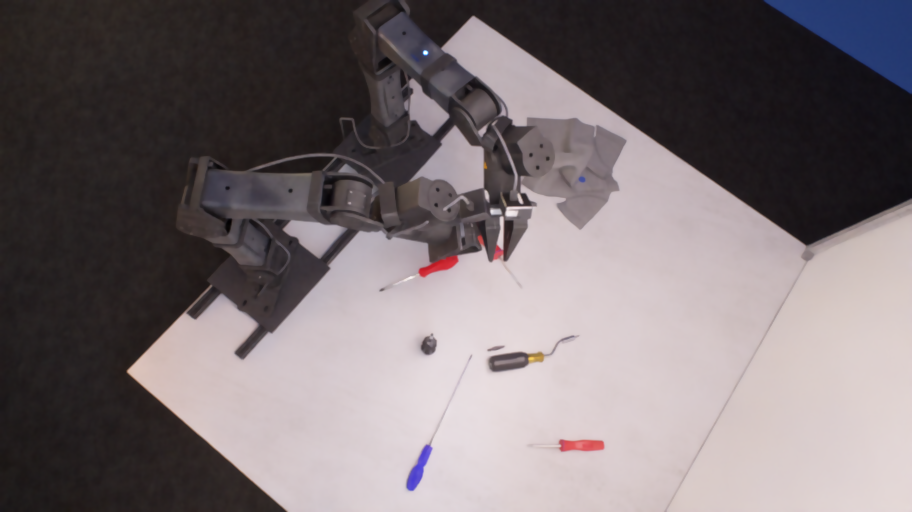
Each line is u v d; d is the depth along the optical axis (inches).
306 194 28.96
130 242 75.89
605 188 52.76
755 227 53.41
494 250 36.07
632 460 45.83
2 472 66.17
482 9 93.02
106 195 77.60
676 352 48.95
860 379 34.65
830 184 88.56
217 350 45.59
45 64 82.89
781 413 39.71
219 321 46.31
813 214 86.61
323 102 85.05
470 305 48.61
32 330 71.33
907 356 32.37
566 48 92.10
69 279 73.68
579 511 44.27
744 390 46.70
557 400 46.78
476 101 32.16
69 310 72.47
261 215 29.79
